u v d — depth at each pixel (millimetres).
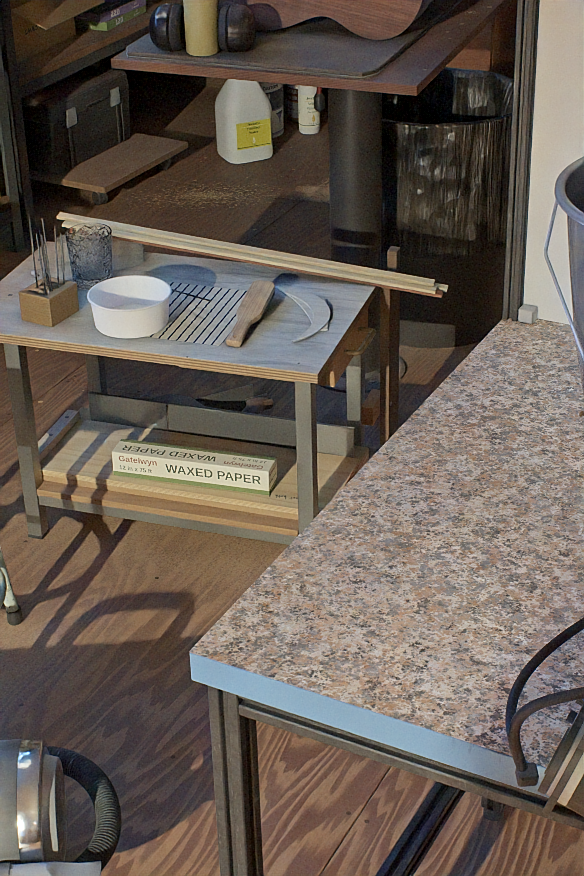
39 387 3548
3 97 4043
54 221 4435
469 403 1740
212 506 2870
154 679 2615
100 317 2707
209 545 2964
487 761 1246
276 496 2850
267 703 1340
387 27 2992
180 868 2237
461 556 1477
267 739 2475
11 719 2534
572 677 1315
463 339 3663
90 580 2873
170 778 2402
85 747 2469
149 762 2435
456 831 2287
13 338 2740
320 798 2355
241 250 2920
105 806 2124
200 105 5336
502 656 1342
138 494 2911
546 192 1842
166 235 2942
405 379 3537
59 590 2847
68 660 2666
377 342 3514
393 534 1513
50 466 2965
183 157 4879
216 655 1353
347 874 2218
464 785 1285
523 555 1475
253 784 1446
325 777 2395
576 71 1756
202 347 2675
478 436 1675
